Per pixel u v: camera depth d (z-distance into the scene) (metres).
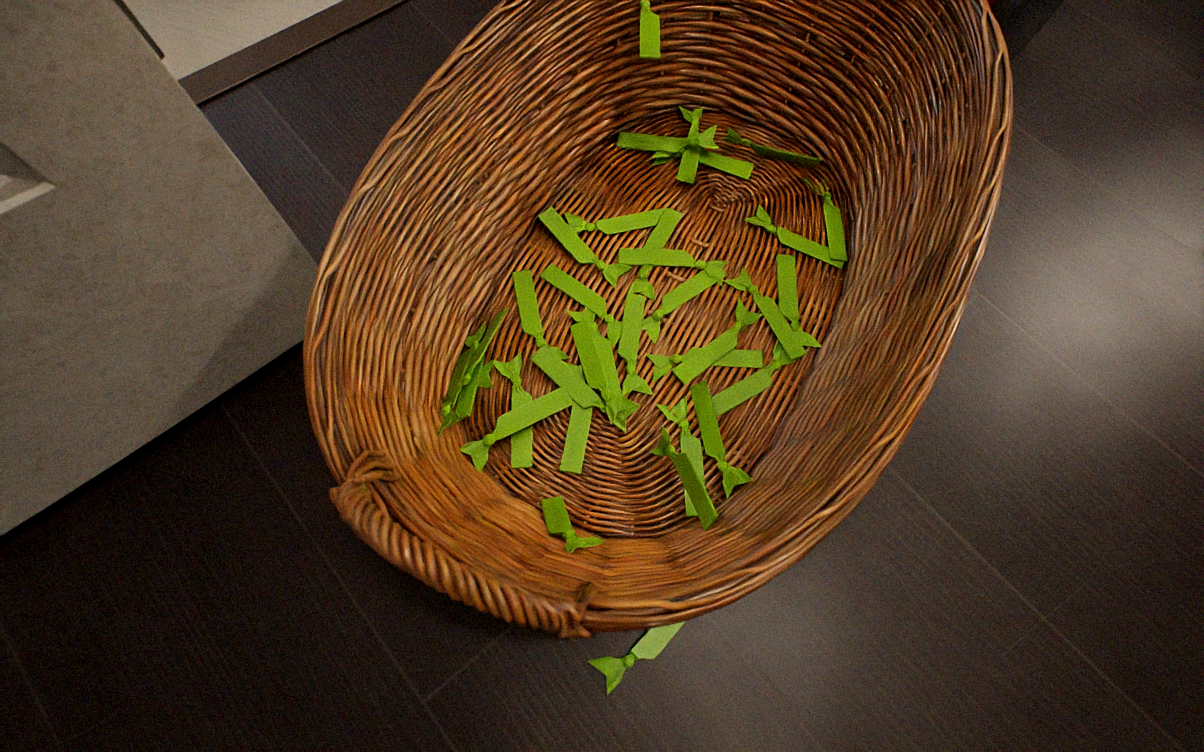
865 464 0.338
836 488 0.332
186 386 0.471
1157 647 0.472
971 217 0.401
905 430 0.343
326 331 0.356
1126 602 0.483
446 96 0.429
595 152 0.612
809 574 0.484
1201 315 0.578
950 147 0.472
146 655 0.452
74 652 0.451
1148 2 0.727
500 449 0.505
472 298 0.524
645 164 0.613
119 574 0.471
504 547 0.370
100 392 0.423
